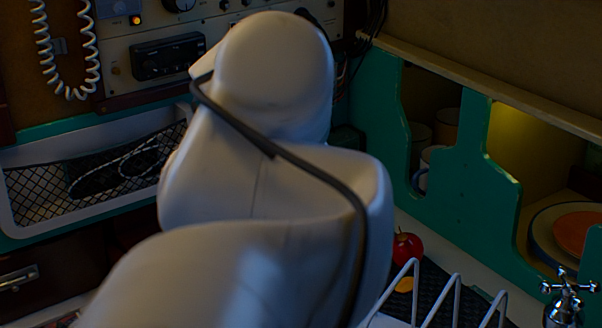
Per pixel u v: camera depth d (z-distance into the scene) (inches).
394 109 49.74
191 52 42.85
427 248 48.42
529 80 41.23
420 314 42.70
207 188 16.88
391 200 16.43
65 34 39.92
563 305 35.31
